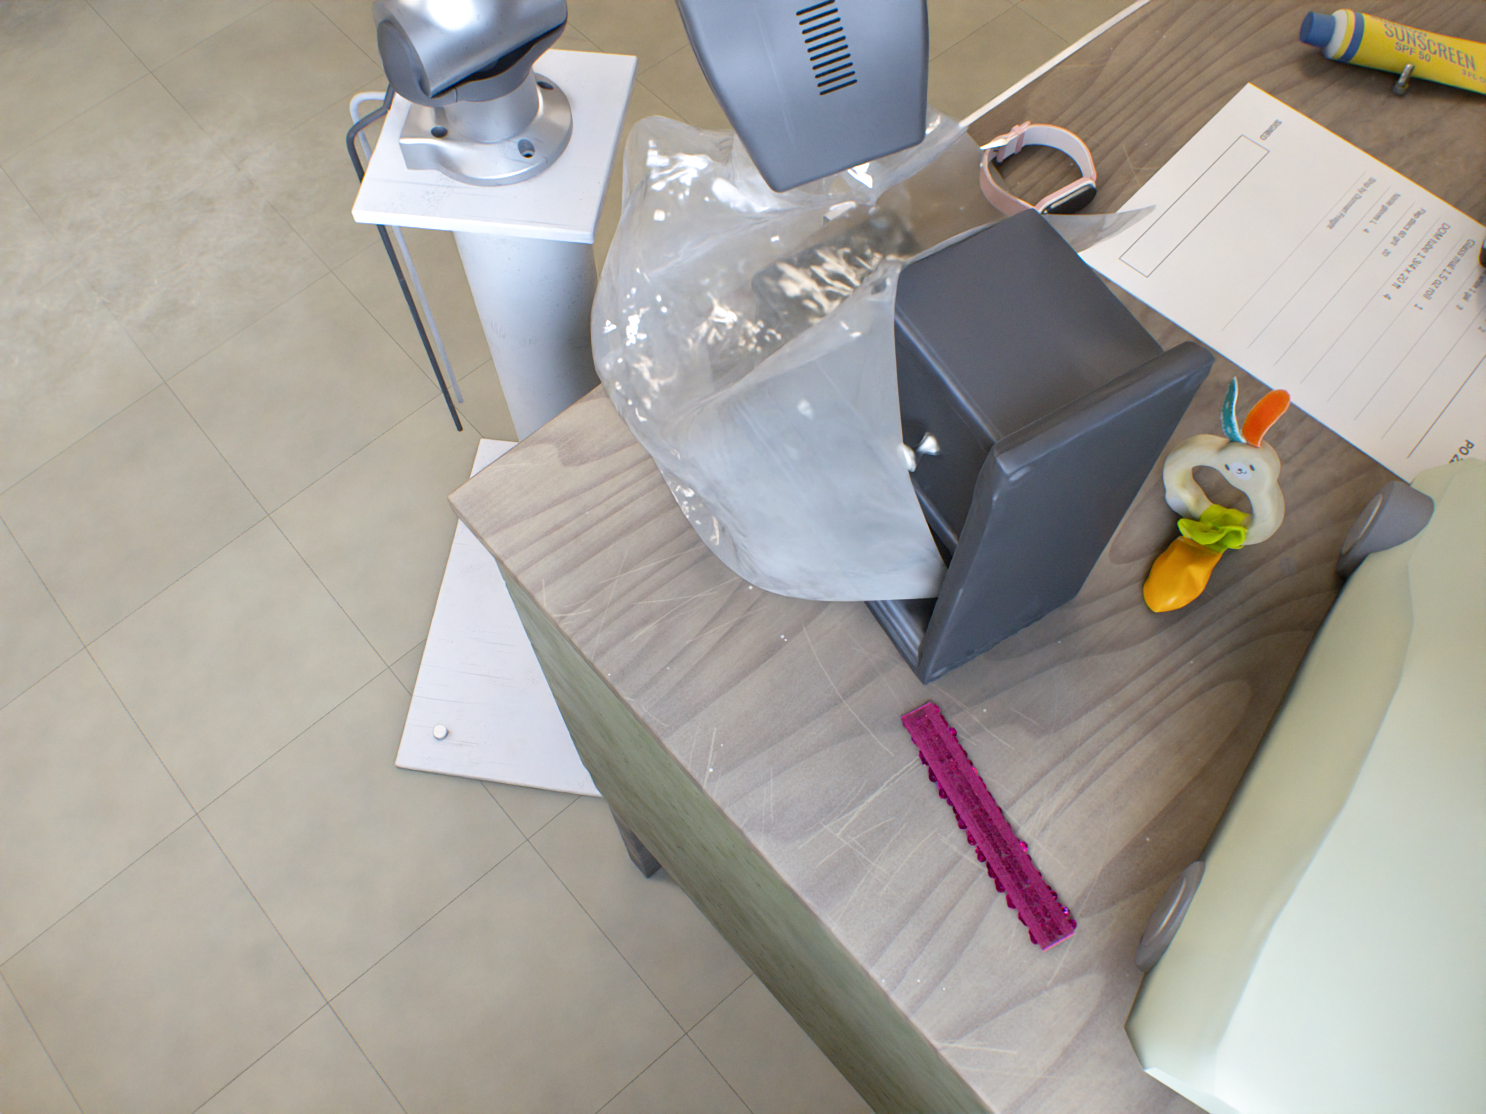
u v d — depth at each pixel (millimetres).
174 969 1505
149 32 2188
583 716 971
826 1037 1062
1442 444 750
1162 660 697
